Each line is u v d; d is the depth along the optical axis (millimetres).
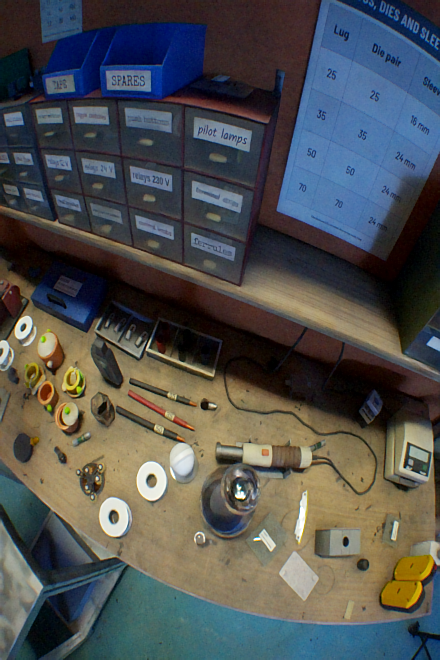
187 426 609
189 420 627
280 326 733
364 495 576
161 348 681
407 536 515
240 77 358
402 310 446
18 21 283
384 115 319
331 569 475
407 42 232
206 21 305
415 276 416
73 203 411
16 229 808
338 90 323
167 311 782
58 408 527
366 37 254
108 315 735
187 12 297
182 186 341
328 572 471
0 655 182
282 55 318
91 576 571
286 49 310
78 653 679
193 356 690
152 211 385
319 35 277
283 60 323
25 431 510
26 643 585
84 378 613
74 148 332
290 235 537
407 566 428
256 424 648
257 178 305
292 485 578
